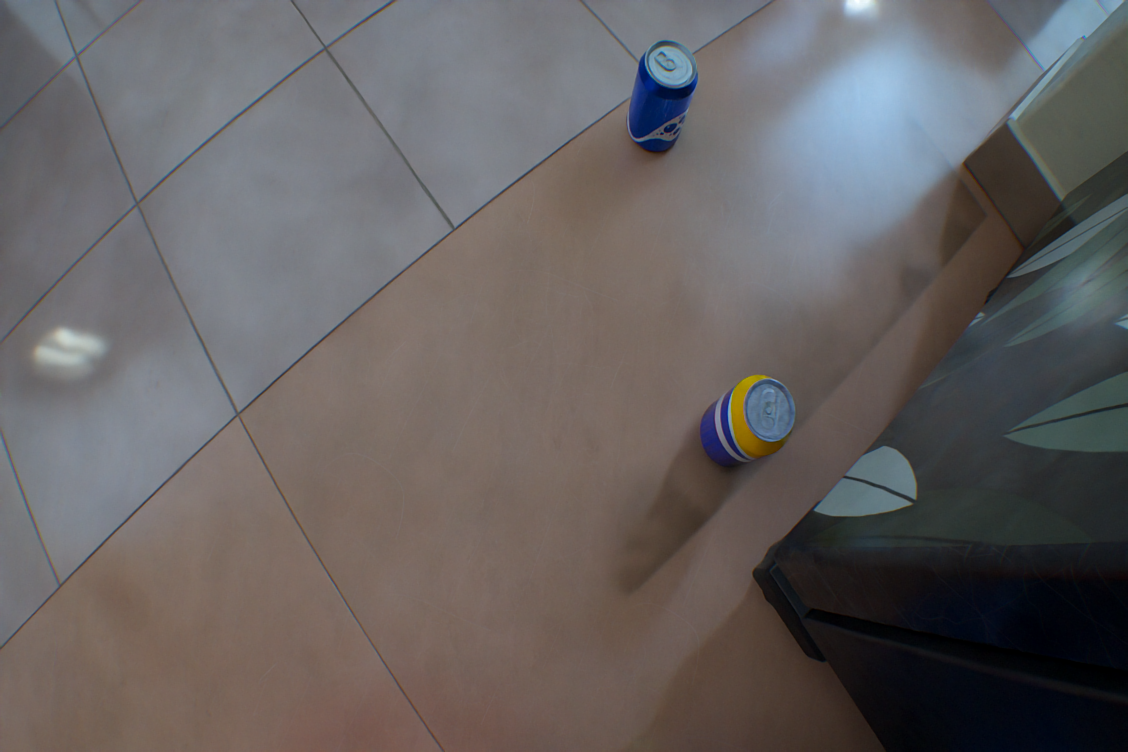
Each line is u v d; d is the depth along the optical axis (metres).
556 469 0.635
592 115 0.711
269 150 0.696
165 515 0.615
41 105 0.712
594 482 0.633
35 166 0.693
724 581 0.617
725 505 0.631
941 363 0.497
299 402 0.642
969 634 0.259
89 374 0.642
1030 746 0.250
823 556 0.386
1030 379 0.313
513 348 0.657
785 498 0.633
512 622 0.606
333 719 0.583
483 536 0.621
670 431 0.644
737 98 0.721
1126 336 0.243
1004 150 0.647
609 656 0.602
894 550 0.303
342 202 0.684
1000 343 0.403
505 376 0.651
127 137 0.700
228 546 0.612
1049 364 0.304
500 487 0.630
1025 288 0.445
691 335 0.663
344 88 0.713
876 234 0.693
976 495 0.271
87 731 0.566
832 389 0.656
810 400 0.653
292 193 0.686
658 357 0.658
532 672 0.597
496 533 0.622
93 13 0.742
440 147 0.699
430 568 0.614
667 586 0.615
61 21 0.741
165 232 0.676
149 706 0.576
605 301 0.668
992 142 0.657
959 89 0.742
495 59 0.723
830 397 0.654
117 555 0.605
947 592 0.260
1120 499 0.171
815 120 0.720
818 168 0.707
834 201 0.699
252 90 0.713
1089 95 0.508
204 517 0.616
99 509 0.613
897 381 0.660
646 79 0.601
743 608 0.612
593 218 0.686
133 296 0.660
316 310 0.660
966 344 0.475
